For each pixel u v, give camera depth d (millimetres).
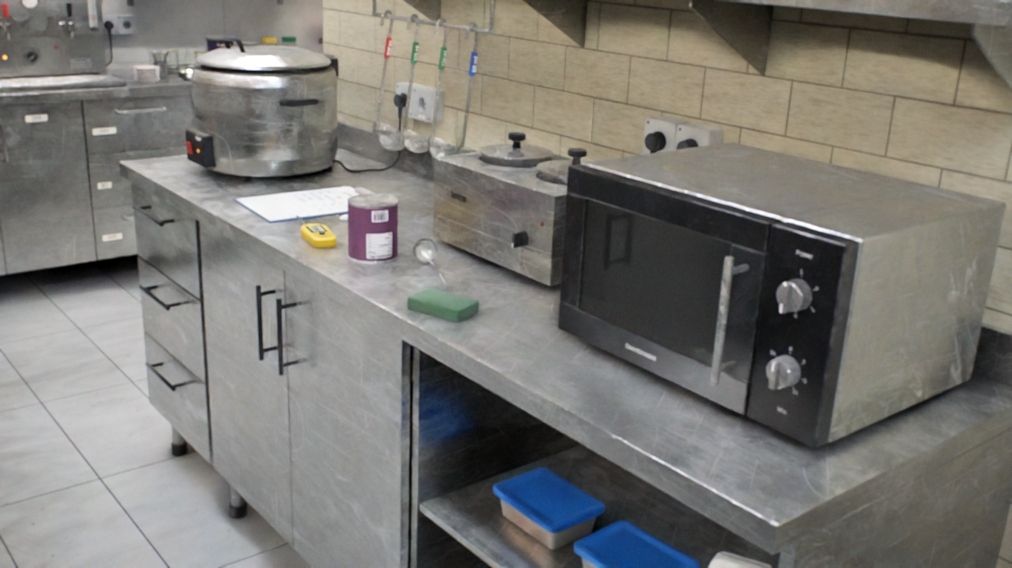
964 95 1543
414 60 2323
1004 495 1548
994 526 1558
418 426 1823
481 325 1696
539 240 1861
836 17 1691
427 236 2186
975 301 1457
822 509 1196
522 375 1508
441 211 2098
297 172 2618
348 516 2061
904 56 1608
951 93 1558
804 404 1289
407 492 1882
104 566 2508
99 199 4231
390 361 1816
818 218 1306
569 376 1511
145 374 3587
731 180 1501
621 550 1657
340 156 2933
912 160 1628
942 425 1400
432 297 1754
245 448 2447
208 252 2418
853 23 1668
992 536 1565
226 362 2449
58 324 4003
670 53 1990
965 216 1365
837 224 1281
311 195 2469
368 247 1977
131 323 4041
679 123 1963
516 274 1961
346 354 1946
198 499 2817
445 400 1847
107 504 2776
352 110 3000
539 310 1775
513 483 1848
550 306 1796
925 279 1344
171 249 2618
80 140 4117
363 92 2933
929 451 1336
